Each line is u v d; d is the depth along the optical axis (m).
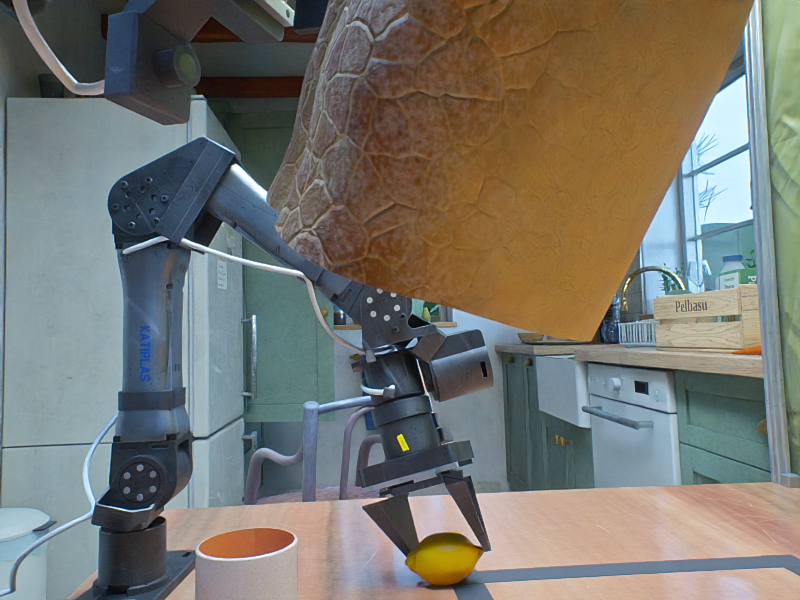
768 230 1.027
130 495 0.599
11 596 1.527
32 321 2.048
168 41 0.279
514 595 0.597
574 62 0.179
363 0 0.174
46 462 2.021
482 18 0.166
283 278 2.735
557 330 0.212
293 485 3.655
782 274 1.016
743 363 1.300
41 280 2.058
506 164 0.185
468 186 0.182
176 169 0.617
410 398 0.625
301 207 0.192
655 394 1.726
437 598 0.594
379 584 0.630
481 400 3.741
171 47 0.281
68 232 2.073
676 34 0.188
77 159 2.090
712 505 0.888
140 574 0.606
